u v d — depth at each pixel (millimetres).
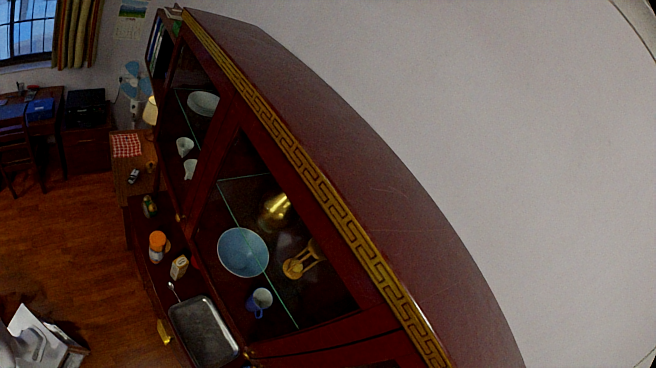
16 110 989
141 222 1123
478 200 408
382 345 272
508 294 346
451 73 406
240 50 483
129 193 1322
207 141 551
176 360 1339
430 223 383
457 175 441
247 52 495
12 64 929
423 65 451
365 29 535
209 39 475
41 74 1198
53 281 1141
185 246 1179
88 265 1414
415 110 491
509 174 347
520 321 308
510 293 342
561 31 164
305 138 338
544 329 247
